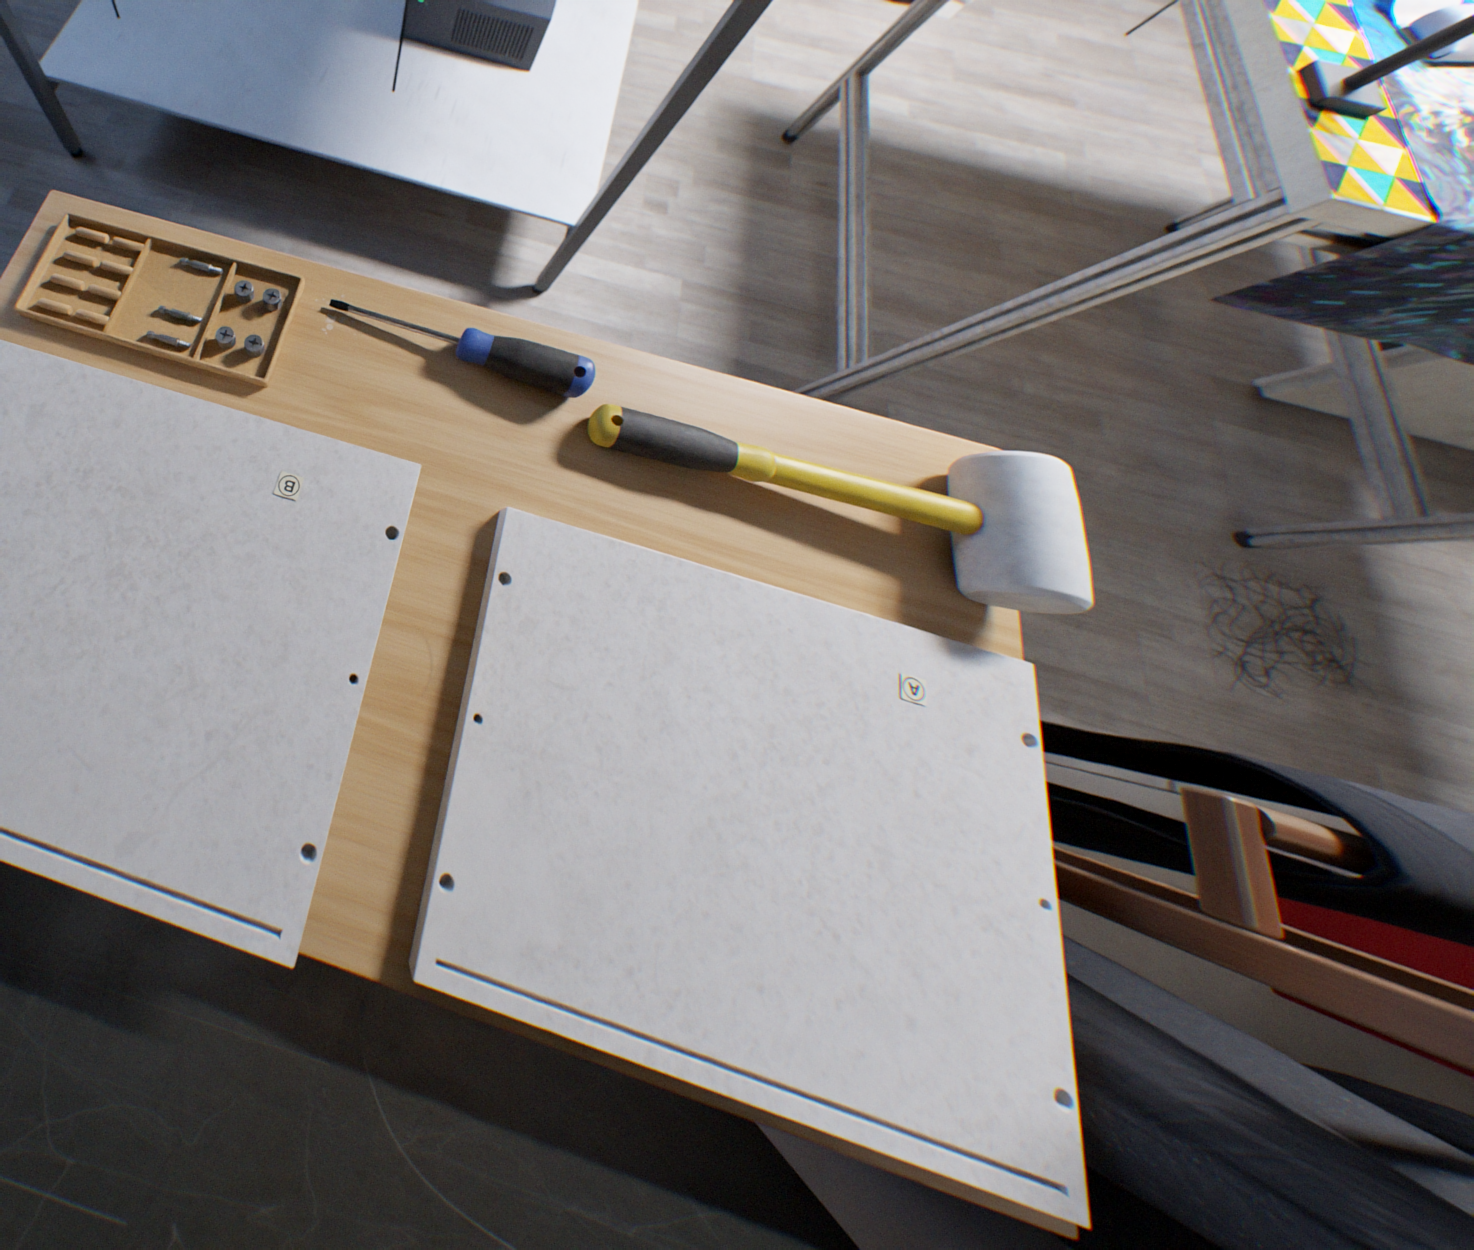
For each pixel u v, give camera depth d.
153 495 0.353
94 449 0.361
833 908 0.318
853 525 0.405
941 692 0.356
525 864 0.321
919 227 1.468
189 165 1.478
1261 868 0.316
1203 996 0.579
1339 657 1.146
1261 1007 0.546
